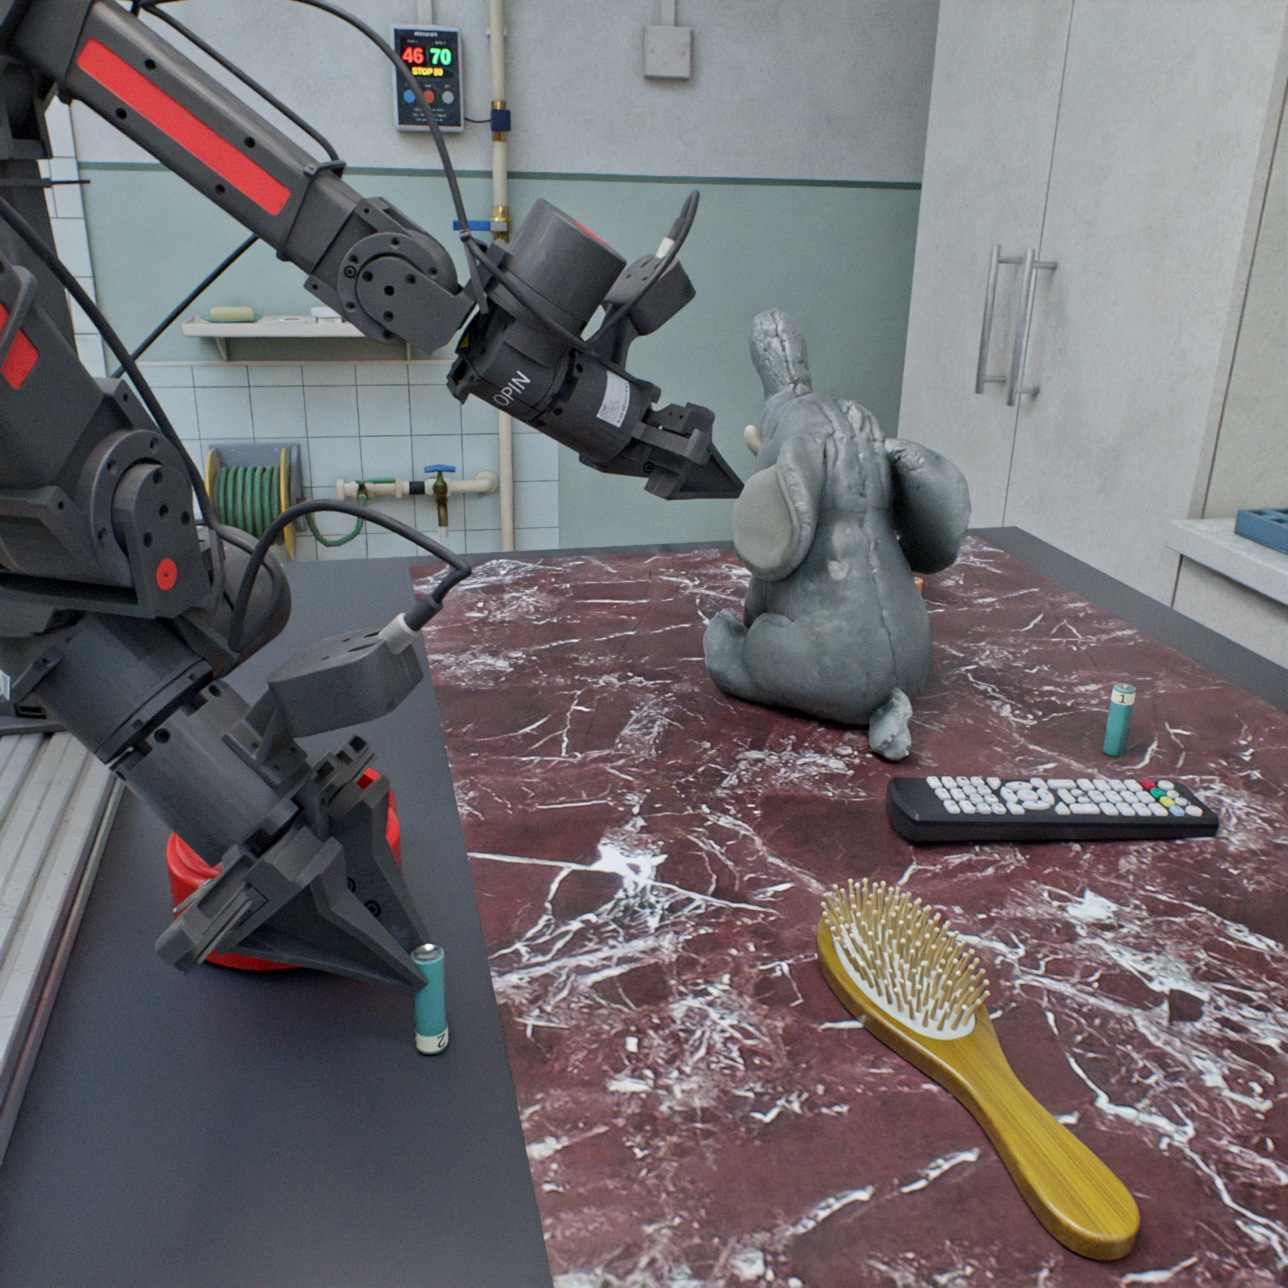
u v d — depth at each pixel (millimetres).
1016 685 935
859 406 854
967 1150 486
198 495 494
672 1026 552
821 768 796
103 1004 559
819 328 2487
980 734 851
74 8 616
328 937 505
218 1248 435
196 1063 524
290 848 472
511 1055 532
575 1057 532
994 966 600
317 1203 455
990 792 722
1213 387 1267
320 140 686
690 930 623
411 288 661
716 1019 558
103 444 435
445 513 2294
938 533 839
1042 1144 473
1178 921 641
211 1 2060
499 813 731
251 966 575
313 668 454
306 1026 548
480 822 720
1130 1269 435
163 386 2267
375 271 657
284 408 2326
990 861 693
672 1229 446
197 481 491
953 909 646
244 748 480
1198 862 697
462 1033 546
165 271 2198
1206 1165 482
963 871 682
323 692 453
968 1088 503
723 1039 545
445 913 634
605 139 2270
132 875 660
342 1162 474
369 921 498
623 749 816
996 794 724
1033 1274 432
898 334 2527
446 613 1056
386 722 849
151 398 467
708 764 798
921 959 566
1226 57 1219
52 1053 528
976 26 1720
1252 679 960
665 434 720
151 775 474
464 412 2400
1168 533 1312
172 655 483
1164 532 1359
